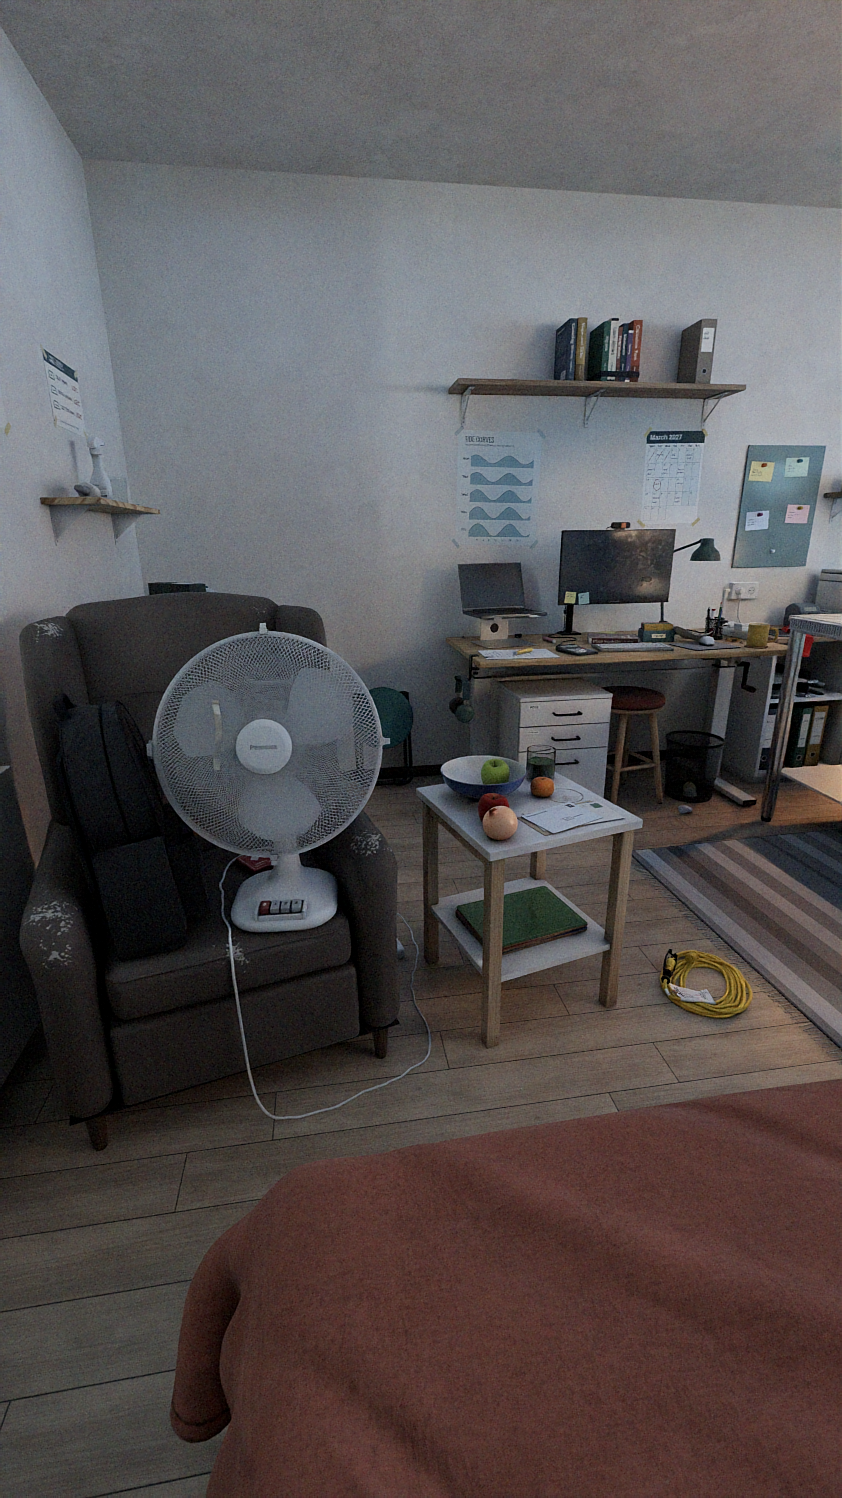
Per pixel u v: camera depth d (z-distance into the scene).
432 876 1.798
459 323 2.772
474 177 2.573
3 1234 1.161
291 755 1.193
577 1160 0.629
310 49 1.893
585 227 2.732
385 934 1.381
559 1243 0.551
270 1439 0.448
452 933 1.697
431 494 2.971
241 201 2.526
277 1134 1.350
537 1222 0.567
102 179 2.440
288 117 2.194
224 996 1.318
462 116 2.201
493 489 3.004
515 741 2.713
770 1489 0.410
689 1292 0.511
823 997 1.719
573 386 2.738
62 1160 1.299
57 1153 1.314
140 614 1.592
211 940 1.293
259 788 1.245
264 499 2.870
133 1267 1.105
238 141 2.321
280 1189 0.636
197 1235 1.155
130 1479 0.854
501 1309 0.509
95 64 1.940
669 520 3.177
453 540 3.049
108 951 1.282
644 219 2.756
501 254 2.716
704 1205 0.587
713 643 2.745
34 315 1.902
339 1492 0.412
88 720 1.218
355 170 2.513
